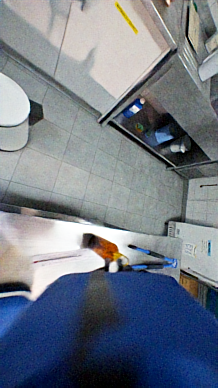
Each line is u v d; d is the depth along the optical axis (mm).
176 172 2349
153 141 1667
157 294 67
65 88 1159
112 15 635
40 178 1058
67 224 316
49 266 288
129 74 877
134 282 82
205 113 994
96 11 633
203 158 1793
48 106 1129
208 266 1389
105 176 1434
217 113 1286
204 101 907
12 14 709
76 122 1272
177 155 2011
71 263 316
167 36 637
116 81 941
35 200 1027
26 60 994
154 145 1674
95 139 1388
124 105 1105
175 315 52
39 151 1066
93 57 825
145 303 58
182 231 1707
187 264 1551
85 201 1276
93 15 648
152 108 1699
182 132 2066
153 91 921
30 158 1025
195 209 2191
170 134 1549
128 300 60
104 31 697
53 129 1141
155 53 741
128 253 425
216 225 1900
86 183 1294
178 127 1983
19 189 971
